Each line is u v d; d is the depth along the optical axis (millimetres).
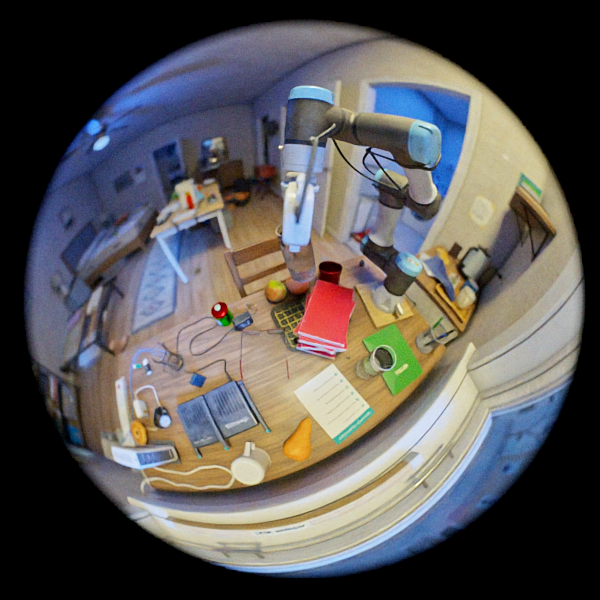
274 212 2587
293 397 392
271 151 2531
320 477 219
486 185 357
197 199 1275
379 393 396
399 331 505
